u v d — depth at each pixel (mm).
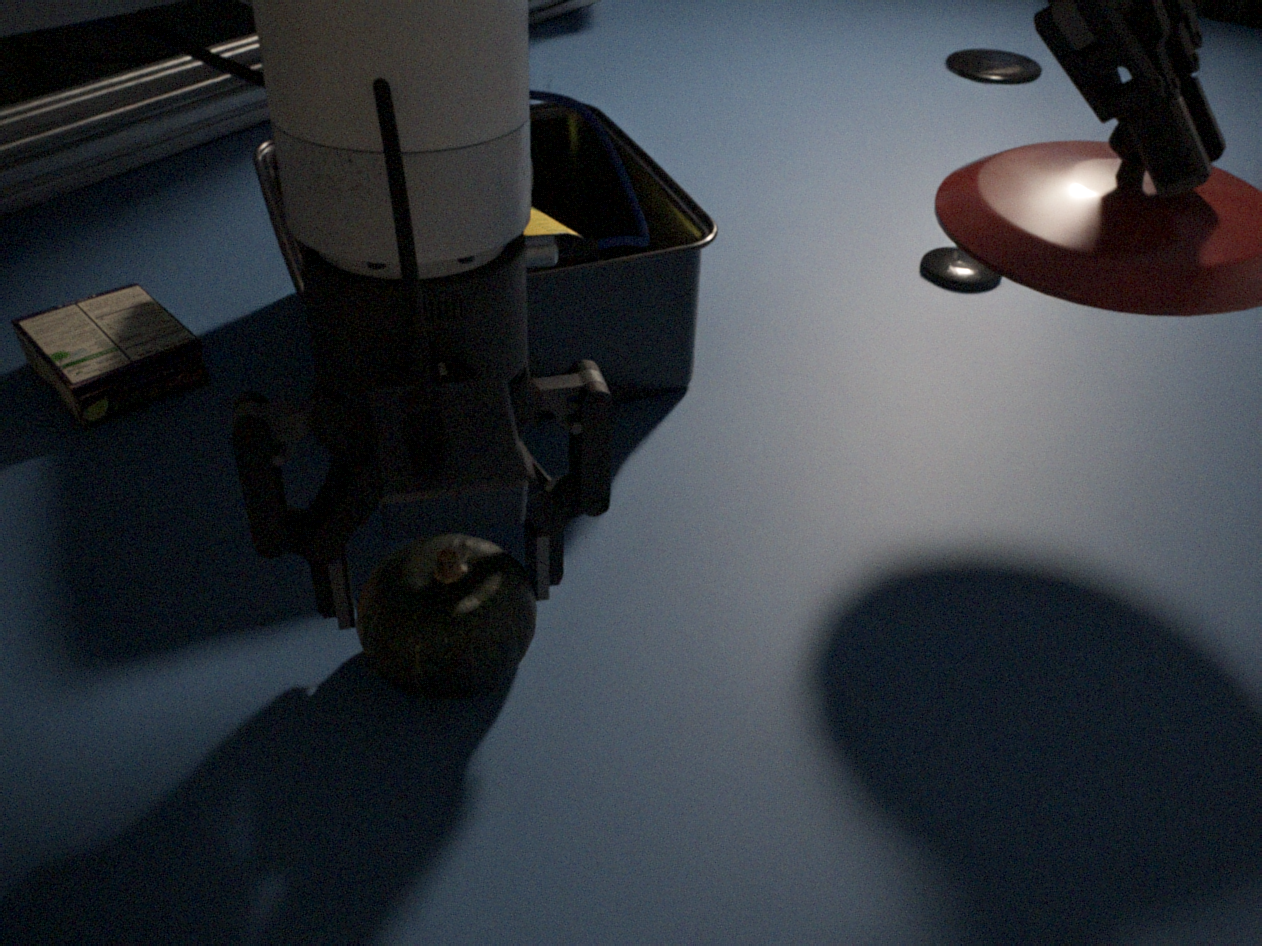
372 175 303
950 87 1012
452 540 438
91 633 458
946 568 501
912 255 745
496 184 321
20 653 449
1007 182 497
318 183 309
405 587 415
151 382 579
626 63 1044
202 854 379
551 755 415
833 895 372
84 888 368
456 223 317
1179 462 568
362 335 337
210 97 874
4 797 395
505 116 313
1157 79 422
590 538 512
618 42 1094
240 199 790
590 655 455
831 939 360
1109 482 554
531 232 594
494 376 359
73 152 781
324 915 362
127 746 414
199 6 1636
